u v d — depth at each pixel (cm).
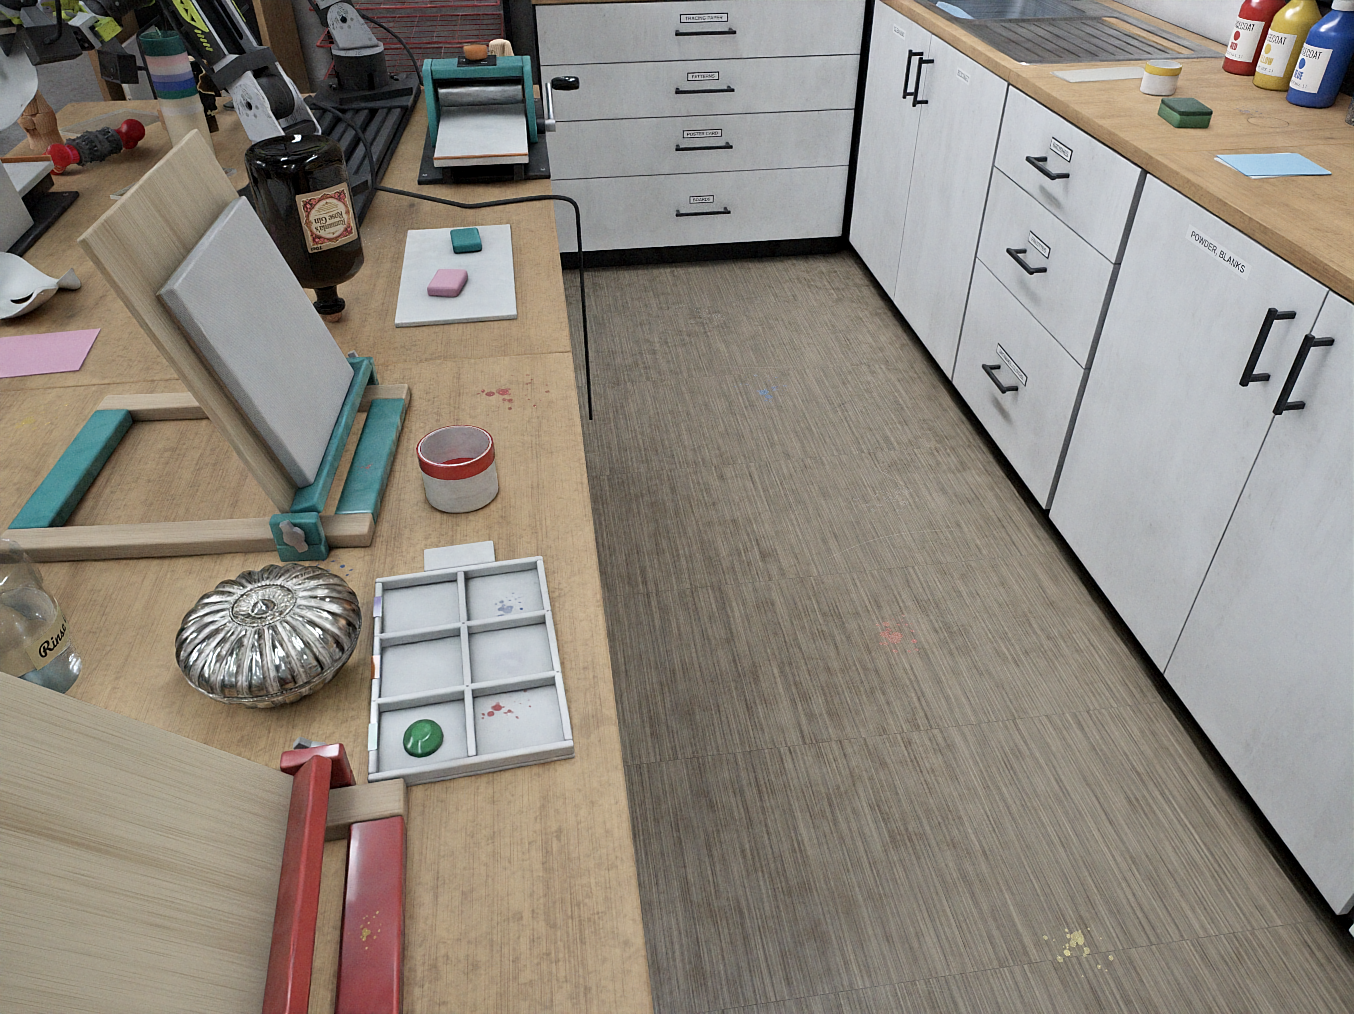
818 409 276.7
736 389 285.4
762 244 357.0
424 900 60.8
